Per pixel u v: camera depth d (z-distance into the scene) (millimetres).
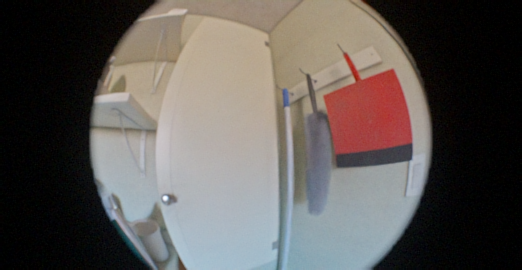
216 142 320
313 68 429
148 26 119
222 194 303
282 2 423
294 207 484
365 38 180
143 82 298
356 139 234
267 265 448
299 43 486
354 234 205
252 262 287
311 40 413
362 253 131
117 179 182
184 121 279
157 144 231
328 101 292
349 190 281
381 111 163
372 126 191
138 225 159
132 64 238
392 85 118
